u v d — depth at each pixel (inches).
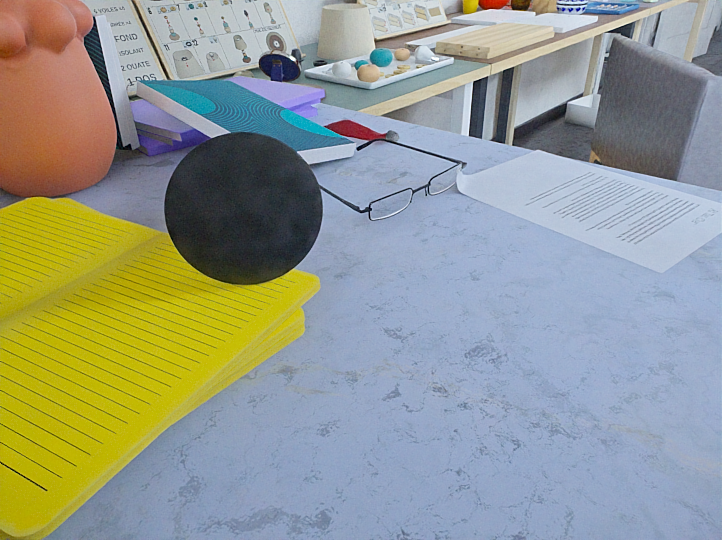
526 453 10.59
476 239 17.73
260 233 13.93
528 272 16.01
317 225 14.25
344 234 18.20
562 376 12.34
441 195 20.65
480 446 10.74
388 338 13.58
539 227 18.33
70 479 9.45
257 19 62.37
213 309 13.51
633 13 89.92
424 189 21.15
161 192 21.38
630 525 9.33
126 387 11.28
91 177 21.30
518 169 22.58
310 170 13.80
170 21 55.54
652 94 70.78
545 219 18.76
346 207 19.94
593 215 18.94
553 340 13.40
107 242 16.52
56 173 20.11
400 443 10.84
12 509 9.00
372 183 21.74
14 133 18.93
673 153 65.89
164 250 16.05
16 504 9.07
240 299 13.85
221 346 12.31
